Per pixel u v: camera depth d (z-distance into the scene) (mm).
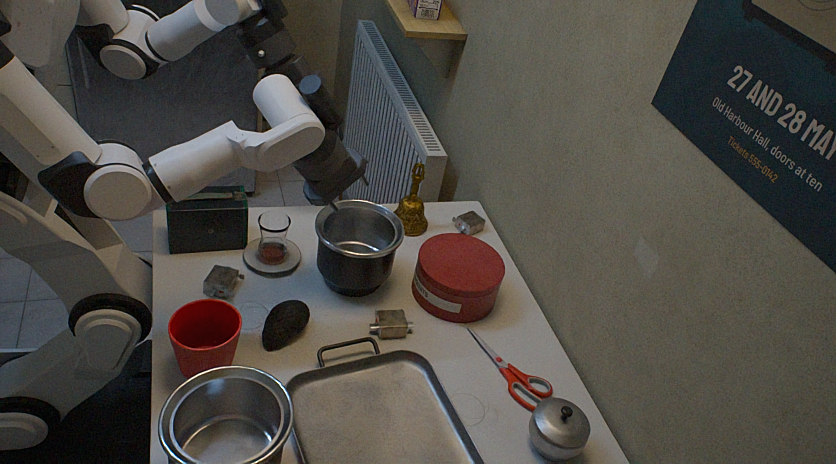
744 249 904
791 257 840
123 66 1330
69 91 2276
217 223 1304
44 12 959
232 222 1313
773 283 866
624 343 1151
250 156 1002
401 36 2187
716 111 938
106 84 2251
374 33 2232
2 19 869
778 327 863
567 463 1113
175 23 1297
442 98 1877
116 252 1369
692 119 979
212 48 2267
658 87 1043
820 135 798
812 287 817
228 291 1245
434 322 1301
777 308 862
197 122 2415
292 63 1289
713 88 942
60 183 906
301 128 1001
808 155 812
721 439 962
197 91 2345
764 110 866
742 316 913
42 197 1289
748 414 915
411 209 1469
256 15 1250
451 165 1837
